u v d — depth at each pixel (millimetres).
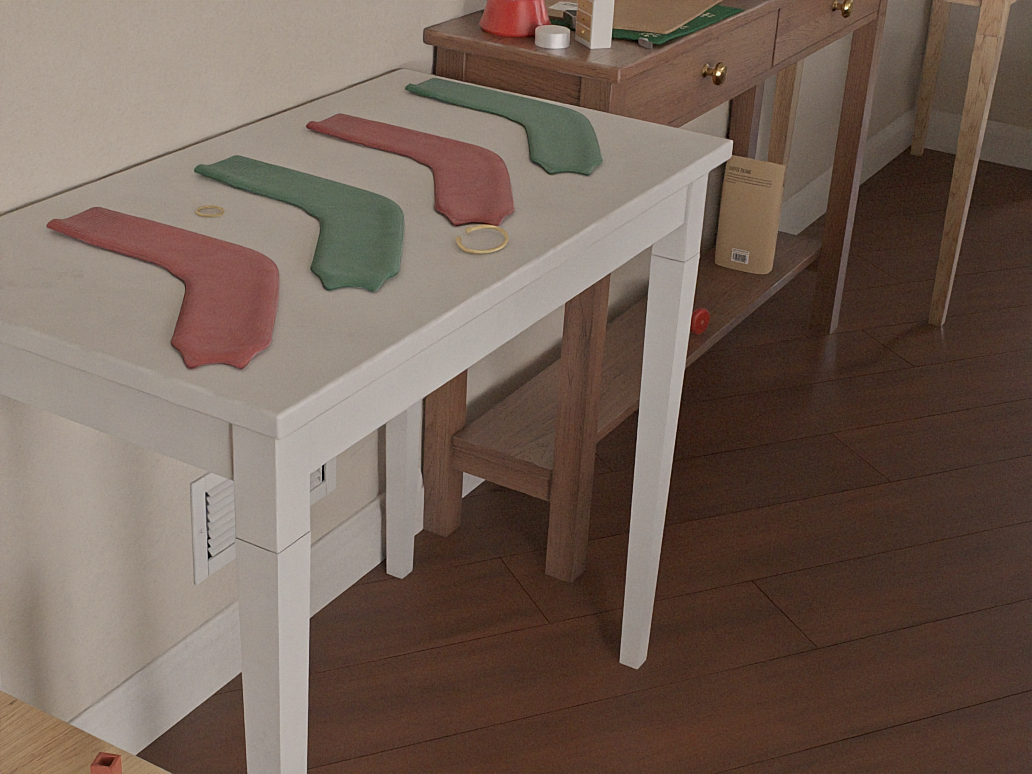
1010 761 2079
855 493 2689
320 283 1453
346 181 1703
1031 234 3870
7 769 1347
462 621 2297
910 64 4296
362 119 1883
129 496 1874
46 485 1743
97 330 1339
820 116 3744
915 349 3229
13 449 1682
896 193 4091
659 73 2183
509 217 1631
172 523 1961
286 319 1378
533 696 2149
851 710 2158
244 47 1836
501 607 2333
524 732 2080
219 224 1571
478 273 1493
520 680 2179
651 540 2117
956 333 3312
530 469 2365
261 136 1825
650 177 1767
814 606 2378
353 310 1403
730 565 2467
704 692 2177
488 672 2192
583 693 2161
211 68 1795
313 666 2183
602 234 1649
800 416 2935
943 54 4346
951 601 2409
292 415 1235
